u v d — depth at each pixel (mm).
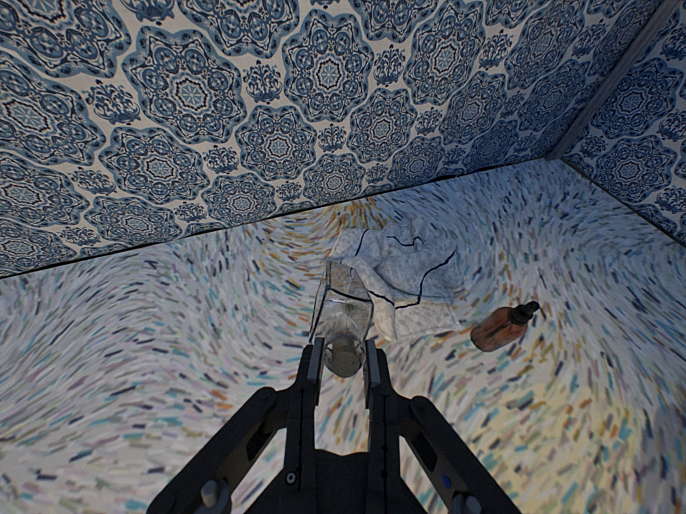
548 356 392
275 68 365
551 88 533
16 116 323
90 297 465
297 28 336
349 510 86
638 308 436
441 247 457
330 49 364
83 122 342
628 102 544
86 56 300
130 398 367
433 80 444
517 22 413
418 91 453
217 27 314
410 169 594
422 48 400
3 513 298
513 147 642
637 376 373
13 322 439
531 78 505
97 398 368
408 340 410
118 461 325
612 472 311
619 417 344
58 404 364
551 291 457
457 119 531
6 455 331
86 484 312
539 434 335
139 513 297
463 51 419
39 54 284
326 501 88
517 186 628
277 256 513
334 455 102
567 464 316
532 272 481
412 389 368
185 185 462
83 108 332
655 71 497
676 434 332
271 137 441
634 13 456
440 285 463
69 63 299
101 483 313
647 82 511
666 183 515
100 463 324
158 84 334
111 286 478
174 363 395
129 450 332
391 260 447
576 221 556
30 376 387
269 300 456
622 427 338
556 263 492
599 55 503
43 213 425
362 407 356
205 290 470
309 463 93
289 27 333
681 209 508
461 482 96
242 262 506
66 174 392
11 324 437
